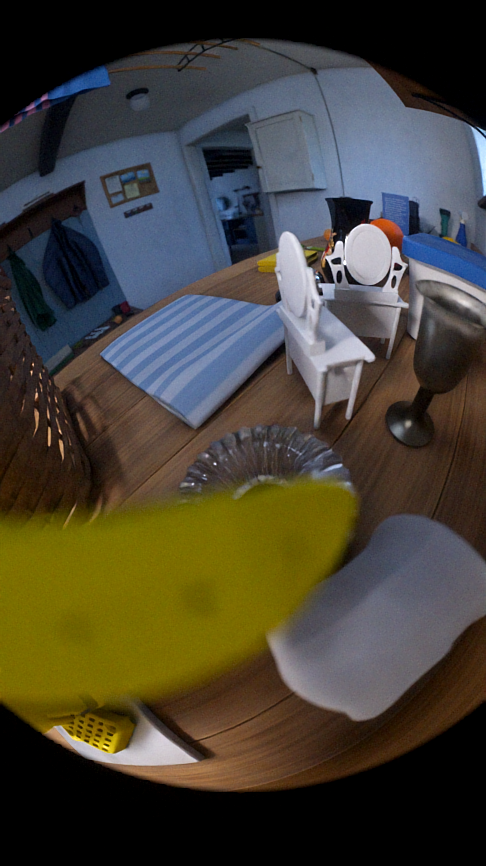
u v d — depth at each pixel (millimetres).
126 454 189
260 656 79
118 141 785
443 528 52
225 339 243
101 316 1784
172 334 299
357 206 192
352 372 130
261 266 420
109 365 302
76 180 852
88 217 1169
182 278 2185
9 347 107
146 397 232
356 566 69
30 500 100
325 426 167
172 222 1733
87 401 257
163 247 1842
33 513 100
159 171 1274
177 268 2080
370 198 840
